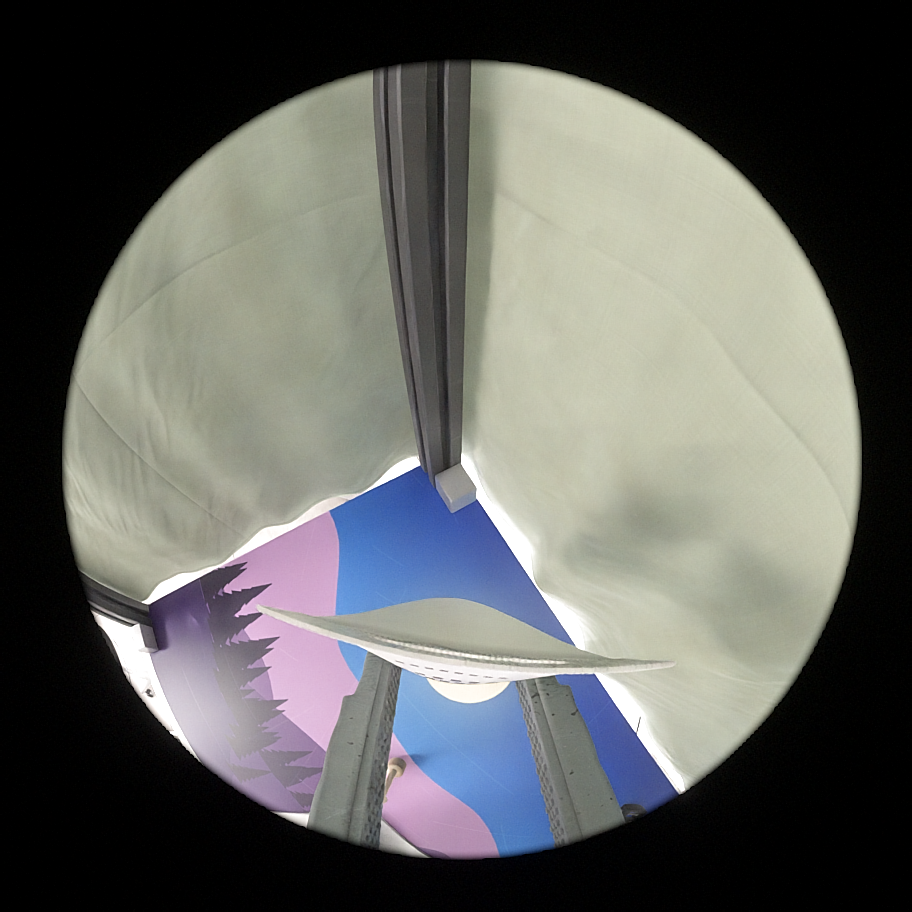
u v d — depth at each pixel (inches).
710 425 3.85
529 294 6.64
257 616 12.92
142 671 24.52
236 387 8.56
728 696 4.77
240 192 4.09
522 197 5.20
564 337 6.33
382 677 3.76
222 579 13.66
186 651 11.13
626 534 6.88
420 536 15.48
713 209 2.31
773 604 3.53
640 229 3.50
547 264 5.59
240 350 7.66
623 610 9.13
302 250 6.48
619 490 6.68
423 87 2.90
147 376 5.88
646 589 7.52
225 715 9.68
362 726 2.81
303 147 4.21
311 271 7.14
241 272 5.80
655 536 6.10
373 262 8.16
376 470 16.19
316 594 13.80
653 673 7.65
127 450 6.80
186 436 8.31
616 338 5.27
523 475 11.48
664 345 4.45
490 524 15.83
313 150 4.46
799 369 2.15
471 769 9.73
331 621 2.07
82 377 3.92
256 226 5.07
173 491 9.42
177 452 8.72
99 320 3.47
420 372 9.83
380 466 16.30
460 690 11.85
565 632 13.14
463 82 2.97
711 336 3.41
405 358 10.52
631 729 10.24
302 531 15.37
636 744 9.71
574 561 9.80
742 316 2.72
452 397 11.64
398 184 4.98
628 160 2.72
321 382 10.07
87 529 6.65
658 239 3.39
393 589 14.15
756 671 3.61
